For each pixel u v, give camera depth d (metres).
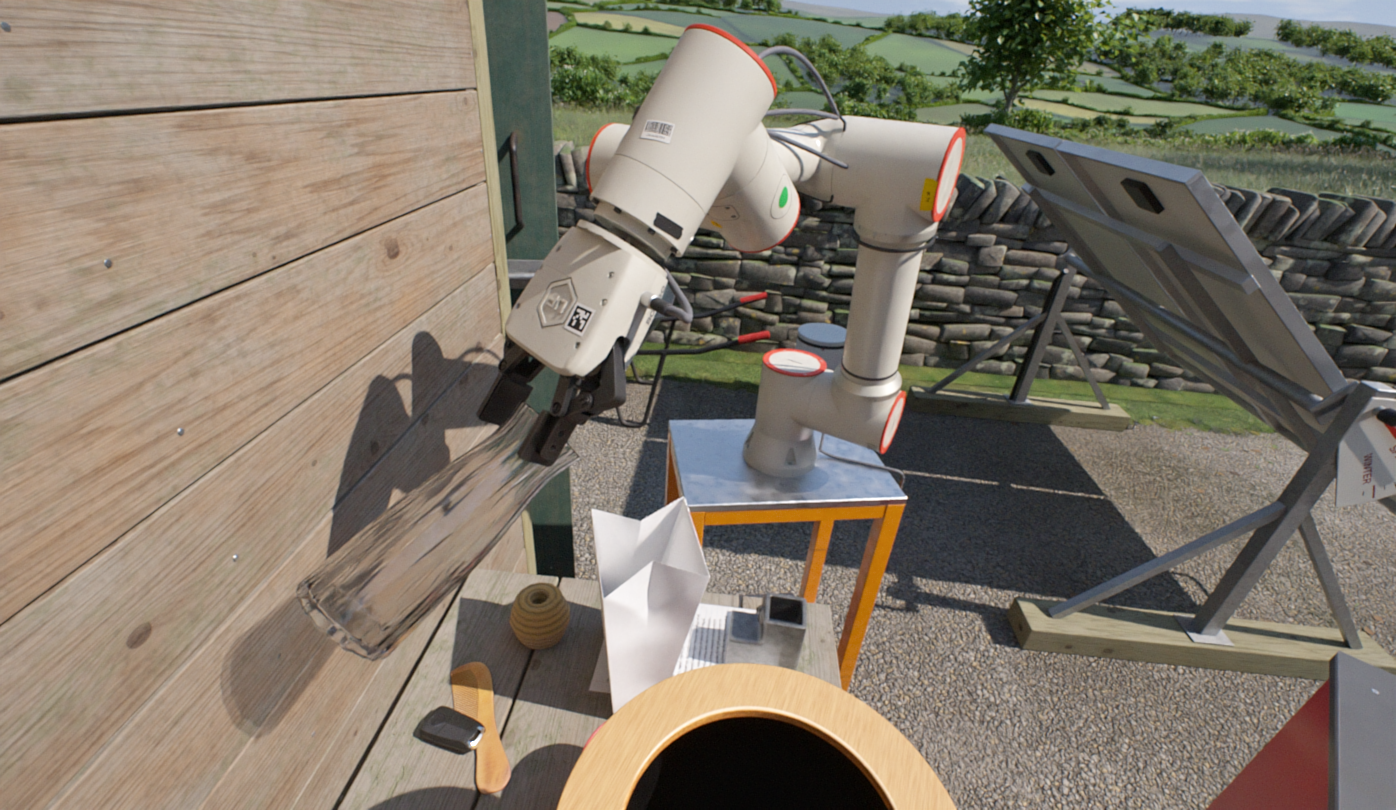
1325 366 1.532
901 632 1.924
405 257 0.688
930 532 2.363
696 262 3.593
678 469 1.176
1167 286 2.096
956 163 0.815
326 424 0.579
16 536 0.328
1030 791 1.515
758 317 3.668
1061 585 2.159
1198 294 1.672
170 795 0.442
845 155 0.808
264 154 0.471
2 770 0.333
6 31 0.301
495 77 1.069
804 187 0.857
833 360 2.891
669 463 1.351
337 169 0.558
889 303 0.910
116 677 0.393
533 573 1.323
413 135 0.679
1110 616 1.922
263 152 0.470
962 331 3.627
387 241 0.650
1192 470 2.903
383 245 0.643
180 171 0.402
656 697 0.435
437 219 0.753
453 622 0.853
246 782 0.519
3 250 0.309
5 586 0.325
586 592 0.918
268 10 0.461
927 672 1.800
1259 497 2.741
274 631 0.534
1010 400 3.199
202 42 0.408
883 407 1.028
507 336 0.500
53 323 0.335
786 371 1.092
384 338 0.662
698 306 3.653
